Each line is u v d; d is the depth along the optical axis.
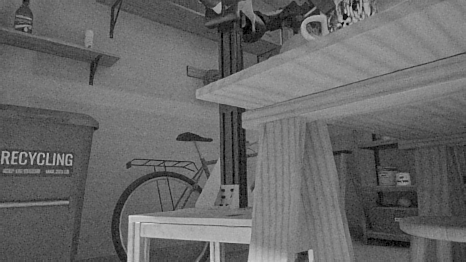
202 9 2.470
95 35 2.197
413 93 0.481
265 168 0.633
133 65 2.345
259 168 0.647
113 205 2.095
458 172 1.165
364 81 0.522
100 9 2.250
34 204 1.344
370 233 2.795
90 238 1.975
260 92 0.585
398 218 2.671
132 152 2.236
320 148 0.667
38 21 1.980
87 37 2.049
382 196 3.136
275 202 0.585
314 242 0.709
